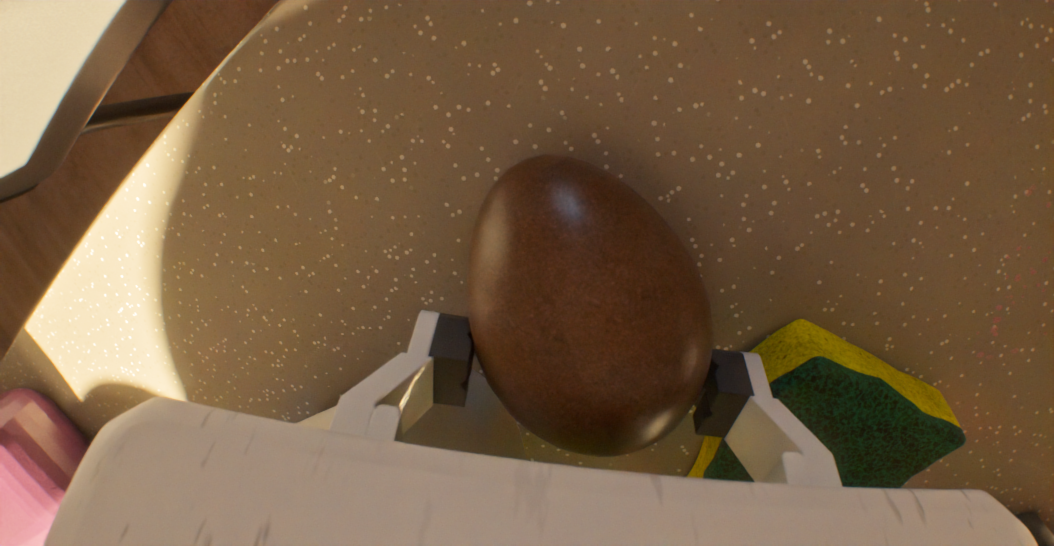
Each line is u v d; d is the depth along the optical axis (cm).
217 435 10.0
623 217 12.1
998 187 13.2
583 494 9.9
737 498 10.0
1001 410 16.2
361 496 9.5
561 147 15.6
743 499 10.0
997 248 13.9
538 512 9.6
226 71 16.5
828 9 12.4
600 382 11.7
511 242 12.2
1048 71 11.4
